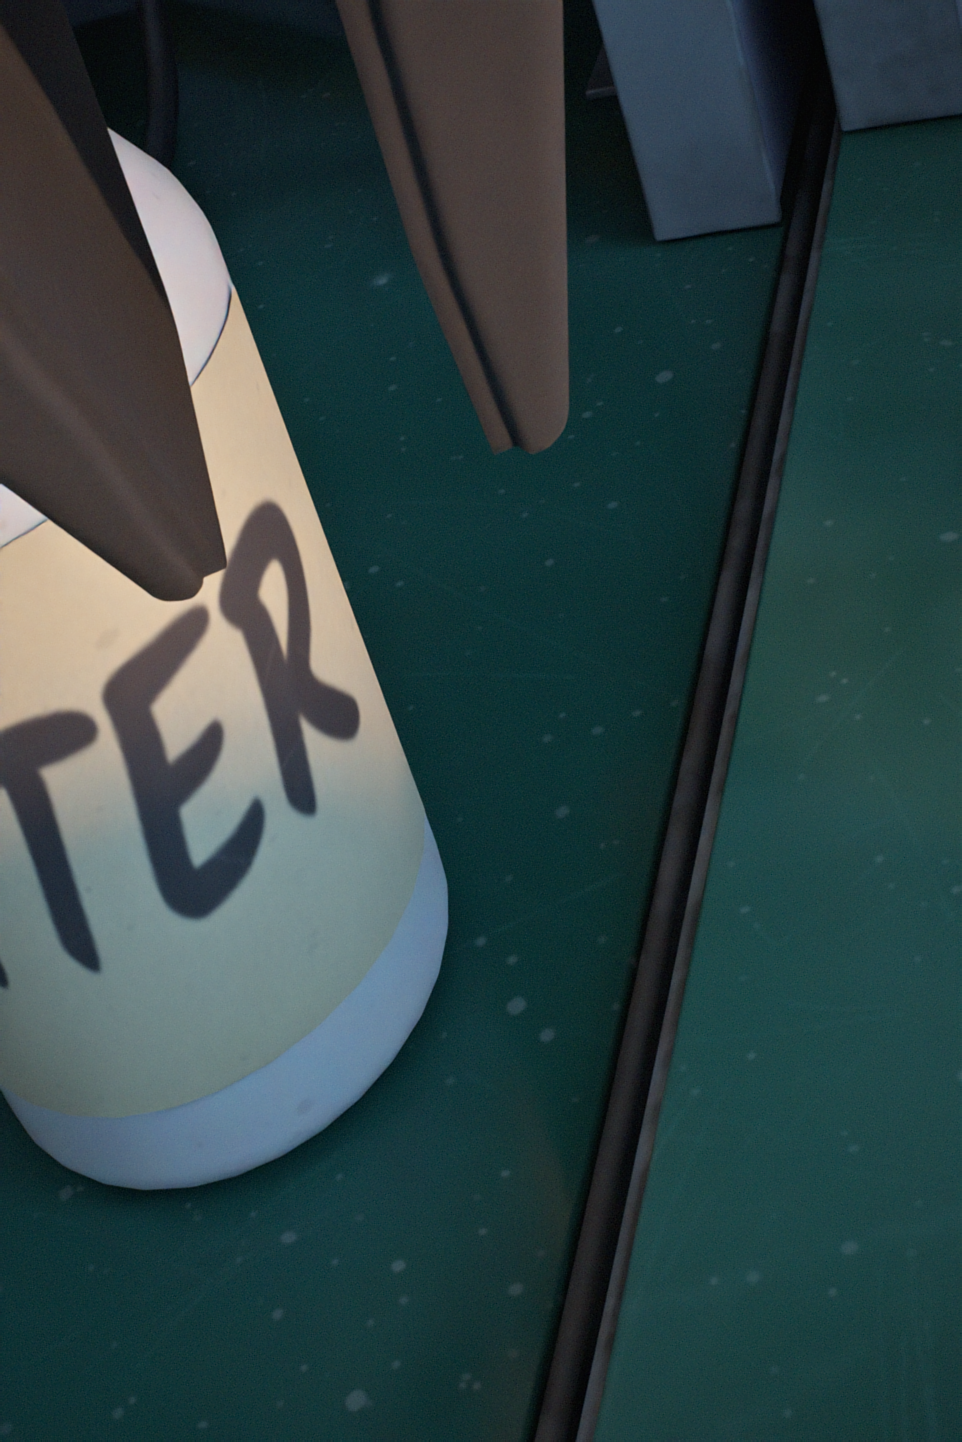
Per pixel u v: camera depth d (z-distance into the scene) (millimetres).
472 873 212
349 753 184
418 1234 184
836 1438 146
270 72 361
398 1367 175
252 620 171
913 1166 160
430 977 198
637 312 272
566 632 233
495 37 63
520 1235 180
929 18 254
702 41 263
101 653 163
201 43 380
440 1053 197
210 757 171
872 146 262
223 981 180
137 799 169
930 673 196
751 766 195
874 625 202
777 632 206
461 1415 170
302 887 181
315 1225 188
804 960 177
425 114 65
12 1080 190
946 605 201
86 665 162
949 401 222
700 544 236
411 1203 186
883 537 211
